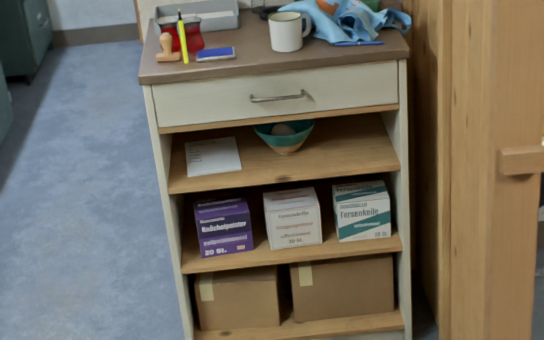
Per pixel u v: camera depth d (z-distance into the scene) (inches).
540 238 122.39
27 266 129.52
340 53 88.64
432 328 109.52
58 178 153.63
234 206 100.92
